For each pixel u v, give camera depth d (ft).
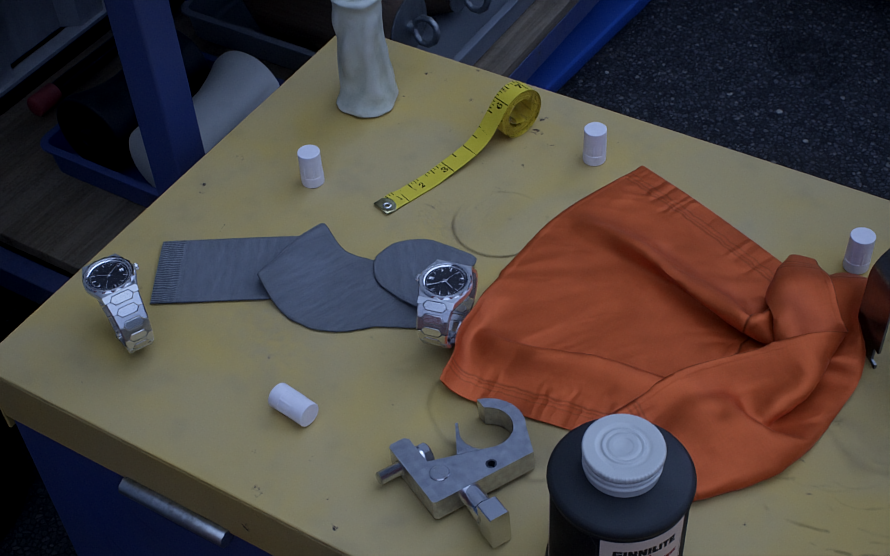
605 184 3.662
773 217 3.535
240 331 3.368
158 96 3.876
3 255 5.360
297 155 3.823
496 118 3.729
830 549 2.838
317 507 2.989
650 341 3.253
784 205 3.564
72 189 5.519
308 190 3.717
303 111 3.958
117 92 5.414
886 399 3.102
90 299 3.477
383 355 3.285
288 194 3.711
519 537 2.904
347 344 3.317
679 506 2.535
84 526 3.757
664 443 2.534
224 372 3.278
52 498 3.743
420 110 3.929
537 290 3.392
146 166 5.359
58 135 5.536
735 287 3.360
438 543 2.906
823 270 3.336
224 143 3.879
